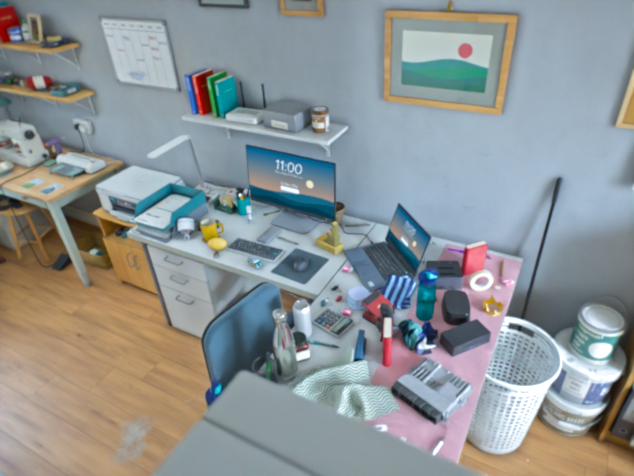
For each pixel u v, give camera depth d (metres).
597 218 2.005
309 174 2.338
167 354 2.828
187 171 3.122
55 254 3.742
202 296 2.632
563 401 2.176
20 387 2.676
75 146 3.596
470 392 1.631
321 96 2.337
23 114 3.708
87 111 3.298
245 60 2.441
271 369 1.639
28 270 3.584
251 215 2.585
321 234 2.487
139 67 2.819
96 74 3.050
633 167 1.836
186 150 3.019
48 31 3.054
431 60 1.977
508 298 2.020
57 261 3.592
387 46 2.025
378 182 2.442
